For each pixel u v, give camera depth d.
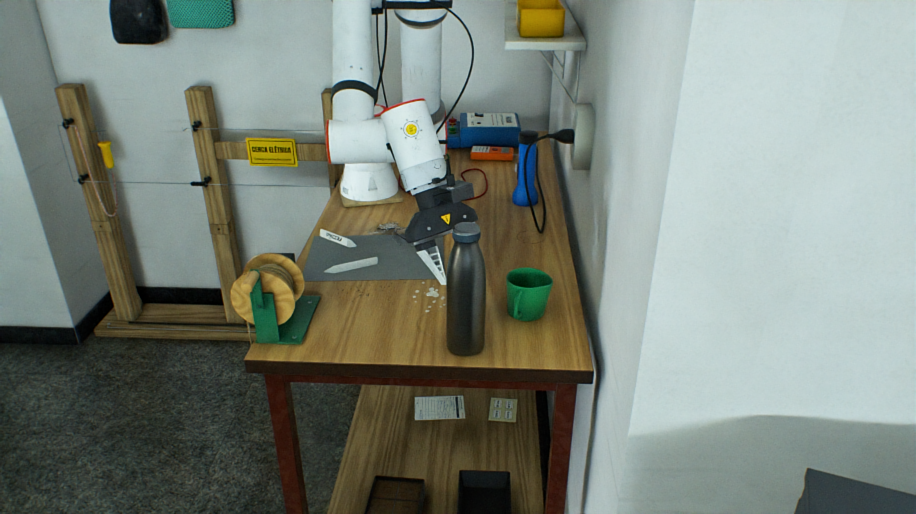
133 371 2.609
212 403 2.451
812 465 1.014
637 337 0.958
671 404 0.974
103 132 2.508
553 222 1.713
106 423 2.362
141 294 3.007
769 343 0.918
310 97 2.574
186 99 2.390
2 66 2.301
